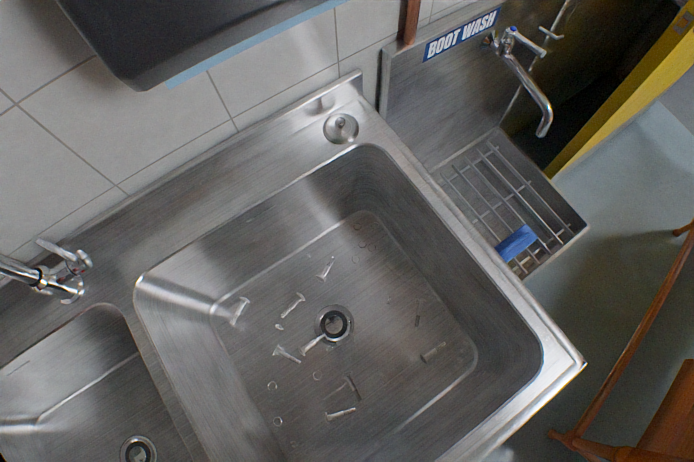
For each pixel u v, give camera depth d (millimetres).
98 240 581
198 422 520
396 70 688
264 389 779
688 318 1448
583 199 1650
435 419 661
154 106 472
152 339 550
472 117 1137
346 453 735
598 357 1398
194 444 494
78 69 367
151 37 267
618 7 1216
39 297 565
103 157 481
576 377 1371
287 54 542
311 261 883
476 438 501
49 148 416
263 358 802
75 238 543
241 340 815
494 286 589
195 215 621
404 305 847
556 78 1453
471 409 588
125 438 732
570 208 1262
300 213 756
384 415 763
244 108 578
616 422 1306
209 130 570
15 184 418
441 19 684
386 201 810
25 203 450
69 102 389
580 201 1646
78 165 464
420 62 714
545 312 565
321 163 660
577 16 1067
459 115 1059
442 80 828
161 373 528
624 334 1429
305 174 653
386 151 670
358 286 862
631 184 1682
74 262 520
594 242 1574
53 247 472
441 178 1442
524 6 770
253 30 350
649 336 1424
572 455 1267
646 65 849
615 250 1561
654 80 995
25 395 632
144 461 715
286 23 398
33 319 551
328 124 681
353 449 738
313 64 592
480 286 633
